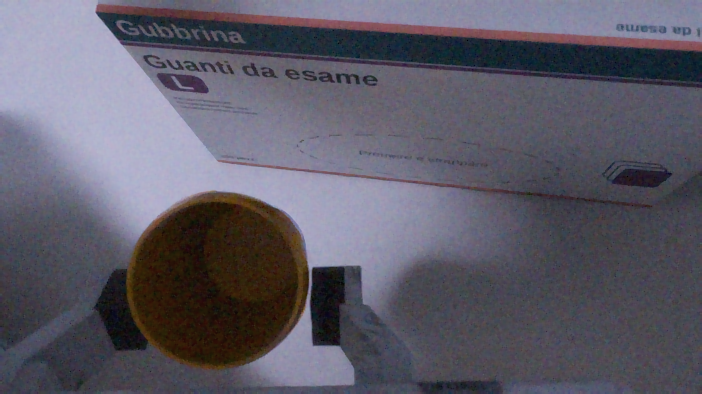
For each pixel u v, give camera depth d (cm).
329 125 23.0
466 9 16.4
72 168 30.2
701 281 24.8
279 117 23.0
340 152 25.5
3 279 28.1
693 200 26.2
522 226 26.6
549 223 26.5
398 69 18.1
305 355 25.3
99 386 25.6
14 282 28.0
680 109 17.9
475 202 27.2
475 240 26.5
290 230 13.1
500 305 25.3
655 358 23.8
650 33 15.4
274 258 21.1
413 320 25.4
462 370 24.4
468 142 22.5
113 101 31.6
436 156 24.3
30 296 27.6
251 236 21.1
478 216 27.0
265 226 21.1
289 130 24.1
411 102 20.1
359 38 16.8
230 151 27.6
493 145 22.4
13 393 11.0
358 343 13.0
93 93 32.0
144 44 19.1
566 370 24.0
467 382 10.6
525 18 16.0
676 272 25.1
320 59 18.3
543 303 25.1
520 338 24.6
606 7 15.9
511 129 20.9
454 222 27.0
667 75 16.3
